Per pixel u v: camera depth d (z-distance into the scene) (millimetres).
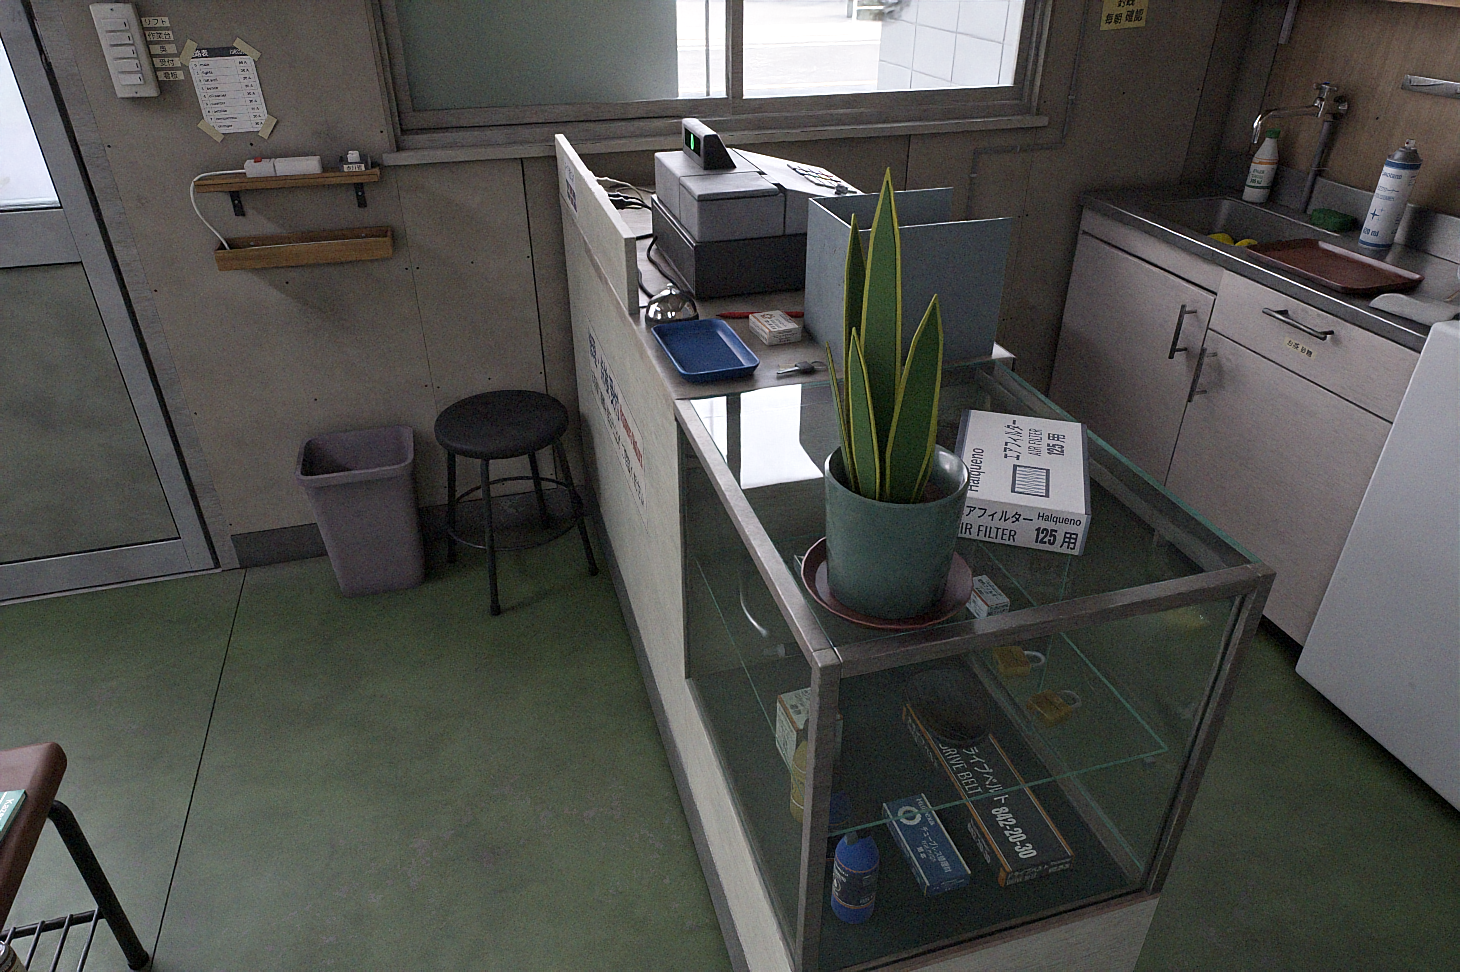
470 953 1548
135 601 2334
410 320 2265
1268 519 2127
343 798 1818
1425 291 1920
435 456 2455
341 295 2191
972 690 1102
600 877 1670
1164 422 2406
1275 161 2449
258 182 1941
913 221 1433
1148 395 2448
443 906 1621
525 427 2177
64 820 1349
